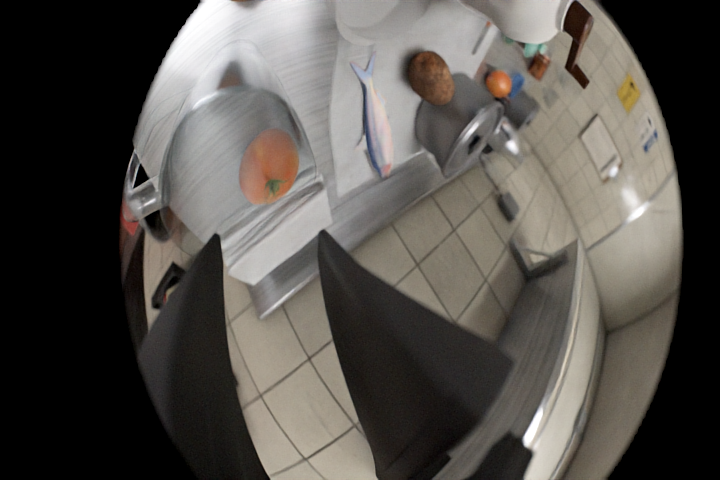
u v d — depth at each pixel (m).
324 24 0.104
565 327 0.238
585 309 0.657
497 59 0.310
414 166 0.514
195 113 0.058
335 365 0.316
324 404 0.279
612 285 0.662
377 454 0.051
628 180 0.379
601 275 0.757
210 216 0.146
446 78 0.203
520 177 0.758
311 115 0.189
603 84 0.289
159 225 0.141
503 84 0.326
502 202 0.589
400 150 0.411
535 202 0.736
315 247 0.360
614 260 0.623
